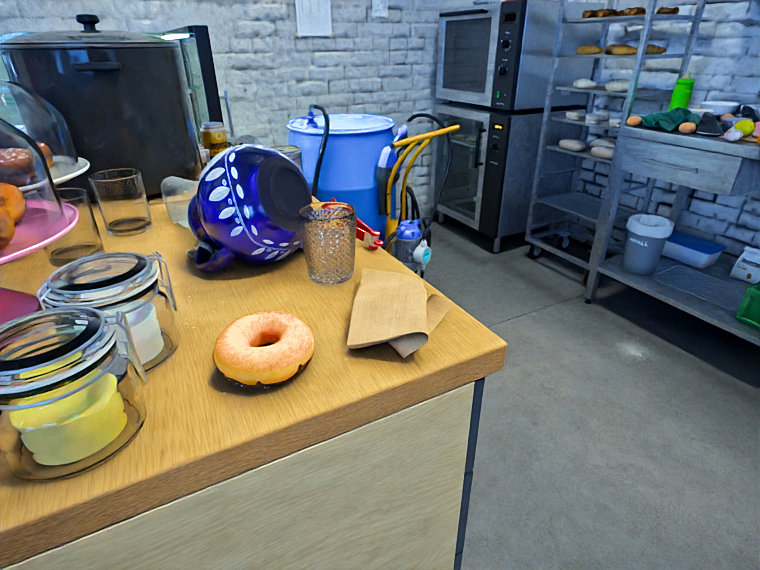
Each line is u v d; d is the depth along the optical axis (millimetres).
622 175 2054
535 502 1351
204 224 637
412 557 616
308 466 445
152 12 2236
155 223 874
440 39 2886
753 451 1513
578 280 2606
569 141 2470
